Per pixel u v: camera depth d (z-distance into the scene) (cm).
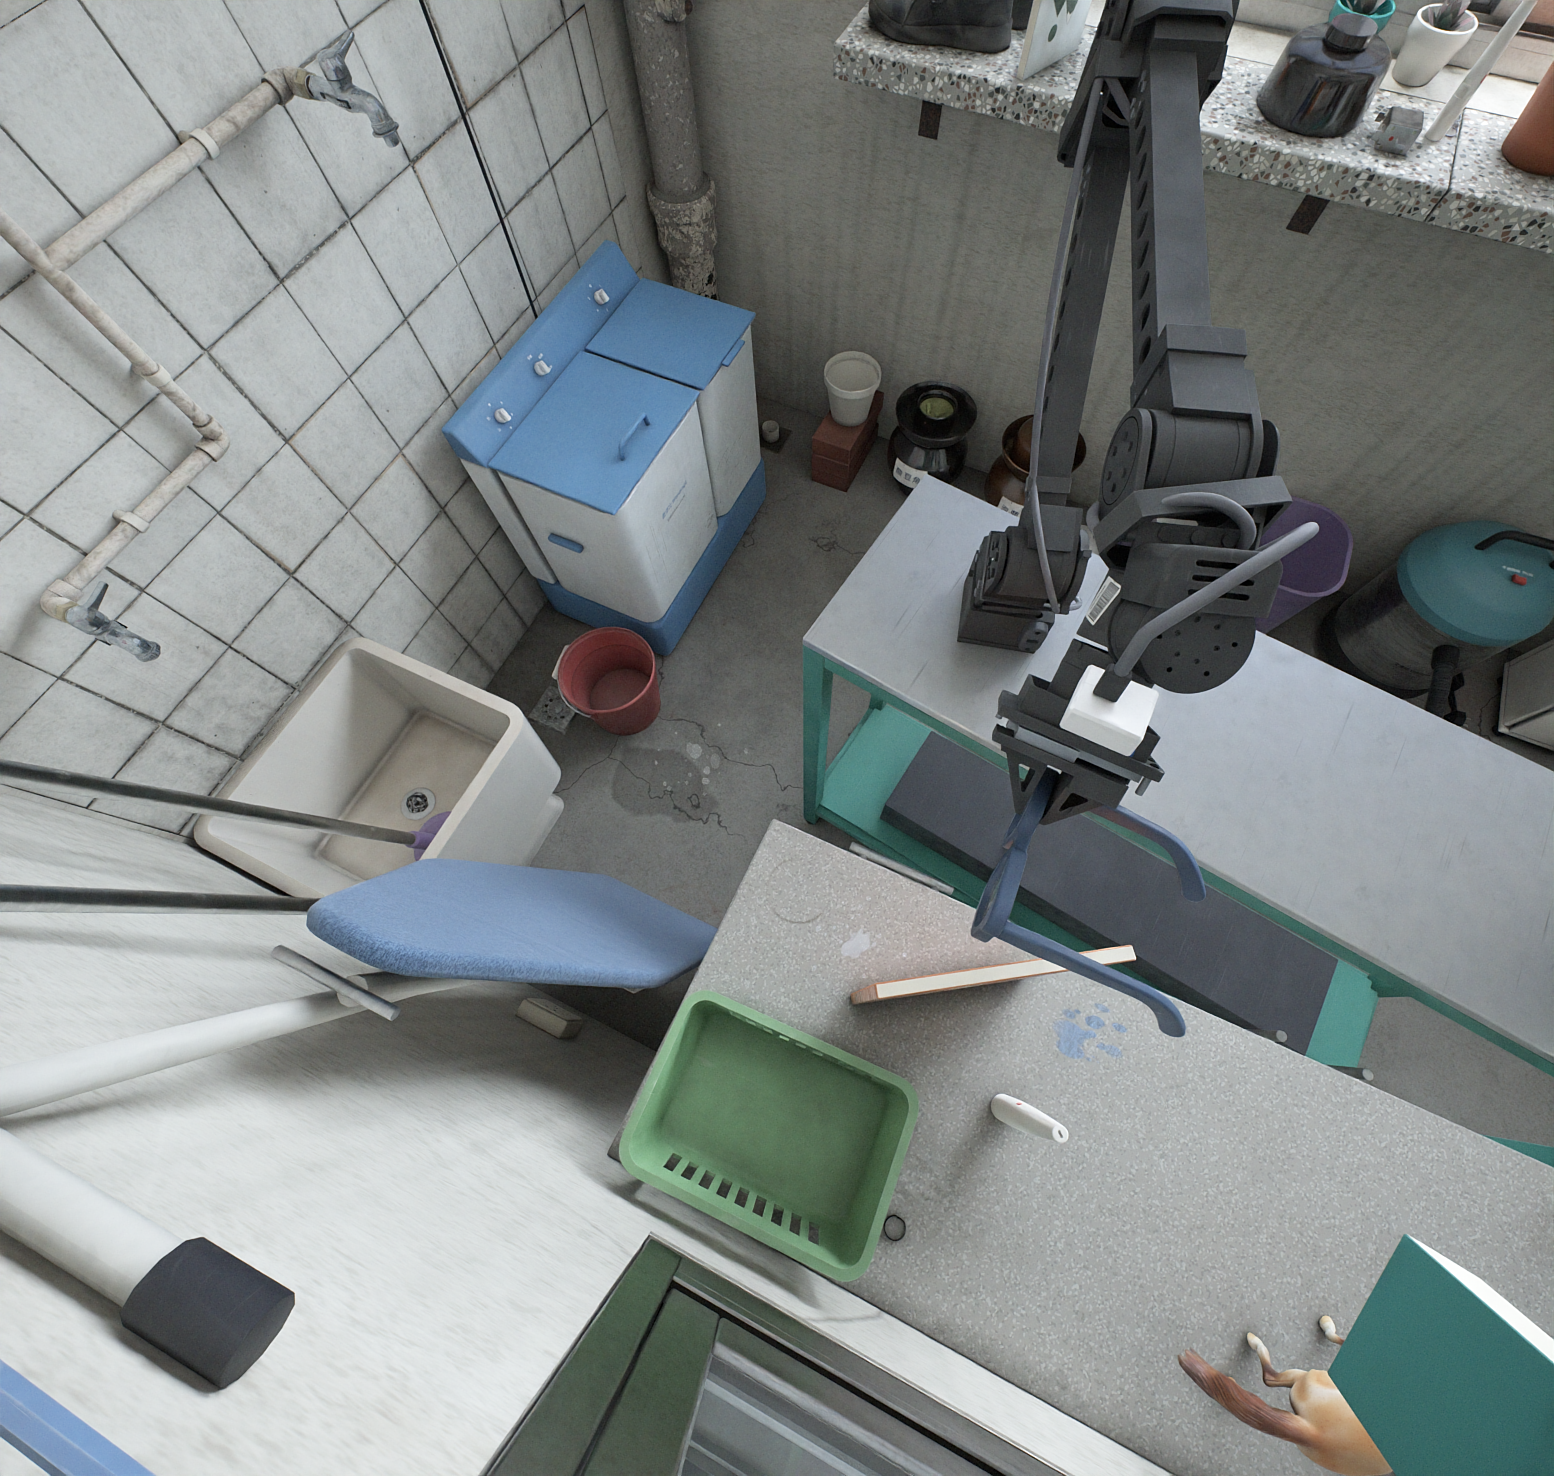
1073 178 51.9
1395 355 131.9
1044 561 64.2
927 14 106.4
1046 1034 69.0
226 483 98.9
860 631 83.0
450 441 126.3
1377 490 155.3
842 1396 44.6
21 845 71.7
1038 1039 68.9
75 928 57.1
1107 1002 70.1
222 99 81.7
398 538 130.6
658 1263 49.1
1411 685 160.8
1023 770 78.7
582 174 136.5
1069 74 105.9
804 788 137.2
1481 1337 33.9
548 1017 108.2
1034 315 154.4
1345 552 155.4
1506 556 137.8
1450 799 74.4
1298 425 150.5
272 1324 24.9
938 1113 66.5
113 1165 31.9
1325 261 124.1
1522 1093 137.7
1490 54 90.0
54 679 89.3
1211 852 72.6
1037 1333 60.1
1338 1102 66.5
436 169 108.9
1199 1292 61.1
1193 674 35.1
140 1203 30.3
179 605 99.6
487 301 127.8
